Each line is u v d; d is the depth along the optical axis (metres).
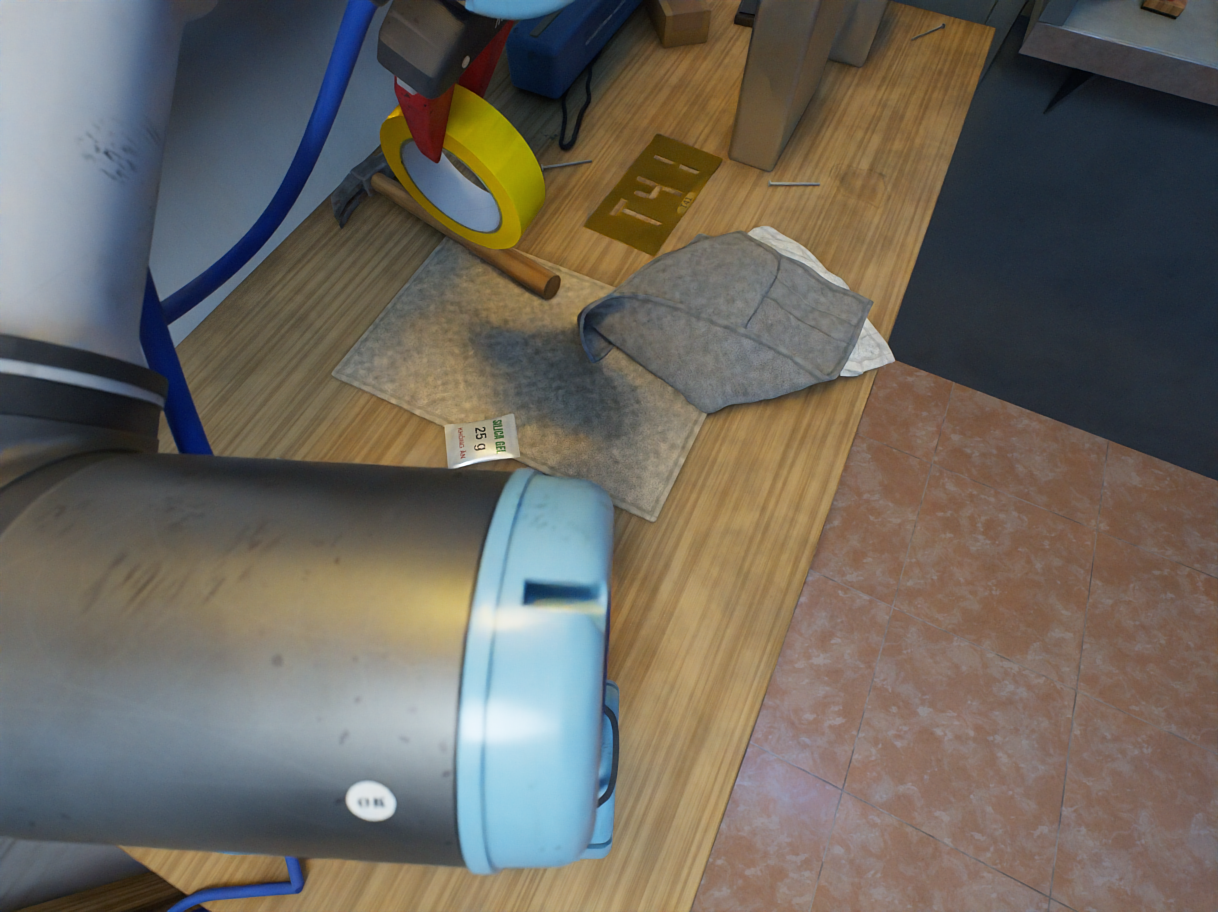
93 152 0.126
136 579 0.090
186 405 0.165
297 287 0.668
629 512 0.554
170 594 0.089
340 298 0.662
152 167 0.142
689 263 0.624
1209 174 0.964
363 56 0.701
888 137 0.797
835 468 0.577
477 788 0.085
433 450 0.580
